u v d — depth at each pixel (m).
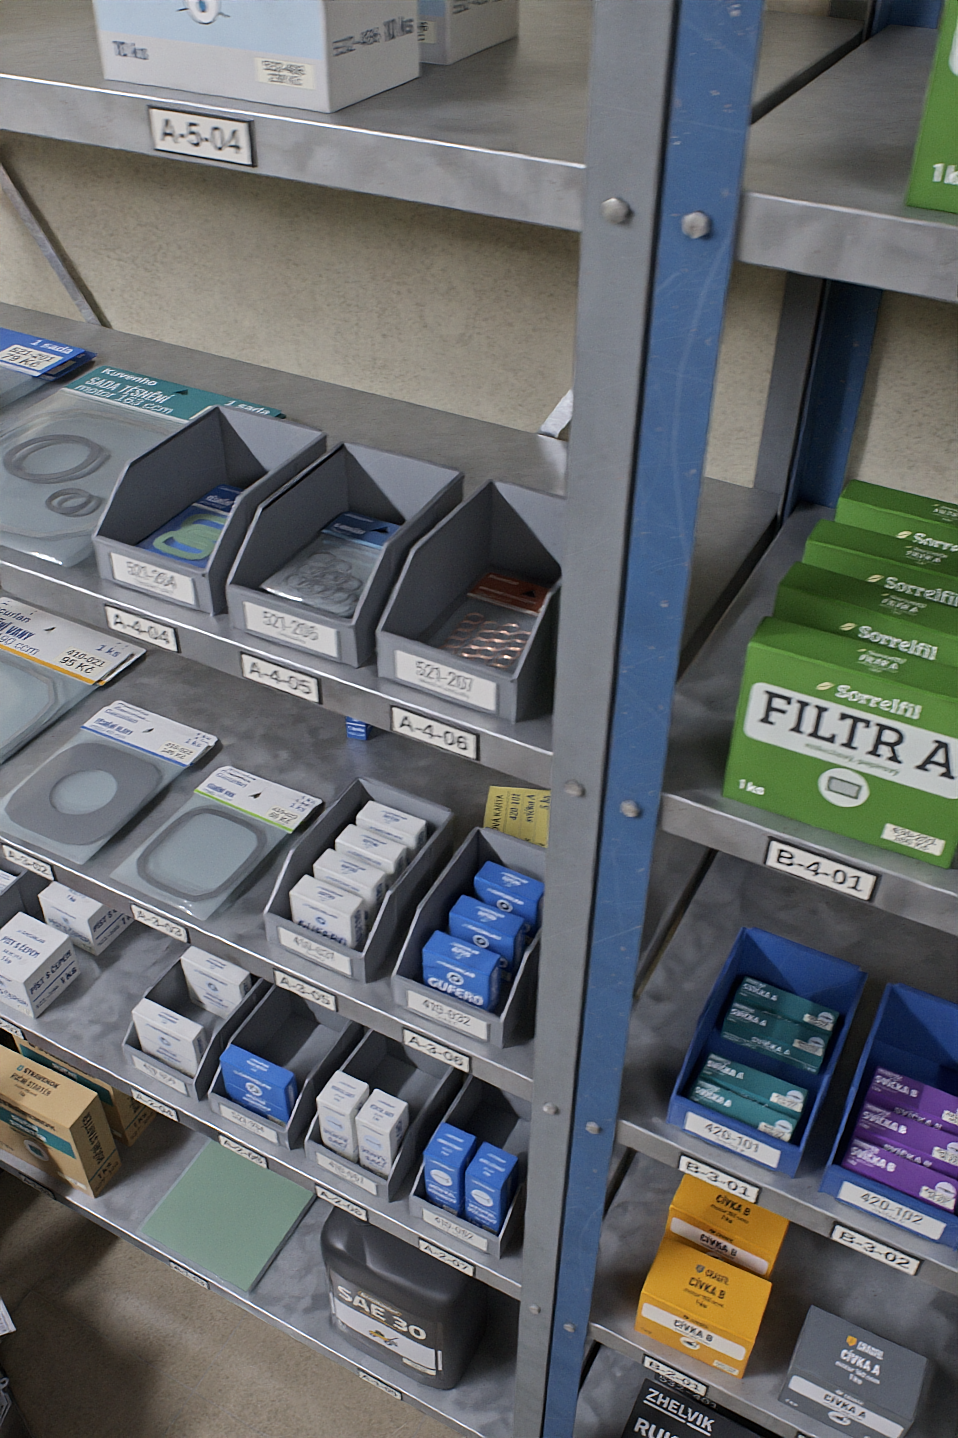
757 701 0.719
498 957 1.051
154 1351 1.773
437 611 0.910
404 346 1.175
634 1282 1.269
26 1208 1.938
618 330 0.607
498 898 1.121
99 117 0.686
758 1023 1.047
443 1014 1.067
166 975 1.475
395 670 0.850
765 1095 0.994
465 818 1.270
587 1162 1.057
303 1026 1.504
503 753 0.824
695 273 0.572
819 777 0.730
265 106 0.646
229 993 1.467
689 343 0.593
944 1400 1.181
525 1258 1.213
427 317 1.145
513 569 0.960
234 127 0.647
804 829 0.752
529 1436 1.474
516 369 1.132
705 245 0.563
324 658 0.879
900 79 0.704
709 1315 1.162
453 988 1.070
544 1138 1.068
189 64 0.658
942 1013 1.009
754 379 1.029
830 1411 1.145
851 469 1.034
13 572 0.972
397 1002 1.090
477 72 0.705
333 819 1.183
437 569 0.888
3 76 0.701
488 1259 1.287
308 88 0.632
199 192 1.185
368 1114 1.300
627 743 0.760
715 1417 1.517
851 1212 0.946
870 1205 0.938
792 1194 0.957
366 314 1.175
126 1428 1.694
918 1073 1.038
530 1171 1.112
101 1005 1.529
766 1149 0.961
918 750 0.688
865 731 0.697
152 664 1.463
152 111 0.665
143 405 1.144
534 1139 1.077
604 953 0.886
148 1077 1.451
